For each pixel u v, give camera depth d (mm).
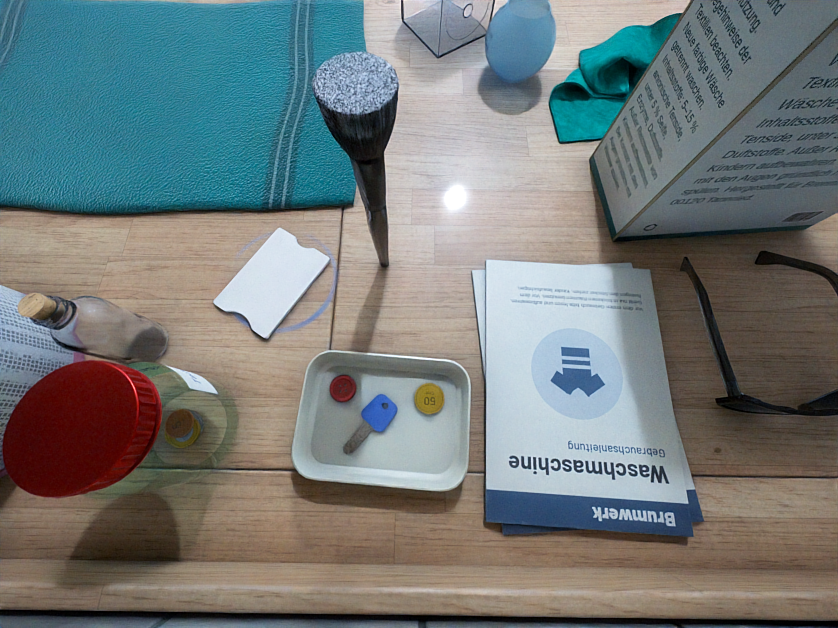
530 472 272
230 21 438
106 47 424
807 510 272
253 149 376
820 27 169
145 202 352
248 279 327
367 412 287
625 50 383
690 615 213
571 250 343
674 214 307
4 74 409
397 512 270
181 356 308
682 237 349
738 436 289
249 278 327
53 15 440
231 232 348
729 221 325
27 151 373
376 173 209
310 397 288
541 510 264
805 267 310
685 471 277
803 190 287
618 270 328
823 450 286
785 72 185
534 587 221
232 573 236
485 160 378
